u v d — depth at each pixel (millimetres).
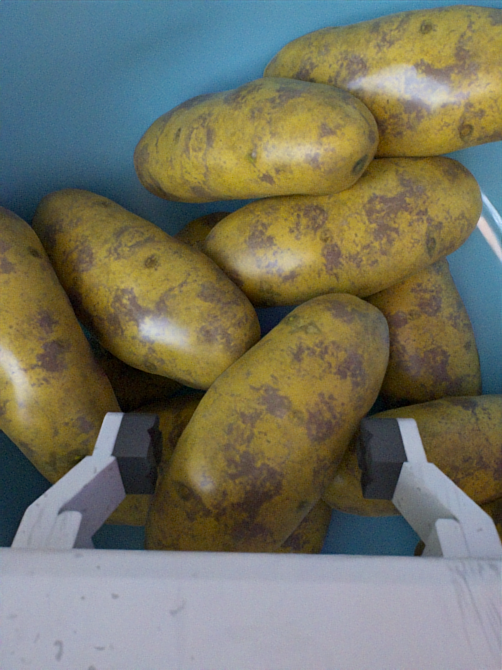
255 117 155
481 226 226
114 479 140
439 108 162
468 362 204
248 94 160
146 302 161
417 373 200
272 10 186
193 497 139
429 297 197
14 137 176
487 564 107
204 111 169
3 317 146
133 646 94
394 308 198
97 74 183
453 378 201
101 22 165
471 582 103
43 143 189
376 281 175
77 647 94
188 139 170
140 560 107
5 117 167
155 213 229
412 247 171
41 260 160
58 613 98
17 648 94
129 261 163
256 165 157
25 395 148
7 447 202
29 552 108
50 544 117
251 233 173
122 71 189
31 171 192
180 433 179
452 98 160
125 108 203
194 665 92
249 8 183
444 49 158
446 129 166
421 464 136
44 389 149
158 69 196
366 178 173
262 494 139
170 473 146
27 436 153
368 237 169
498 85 155
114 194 221
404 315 197
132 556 108
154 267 163
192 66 201
